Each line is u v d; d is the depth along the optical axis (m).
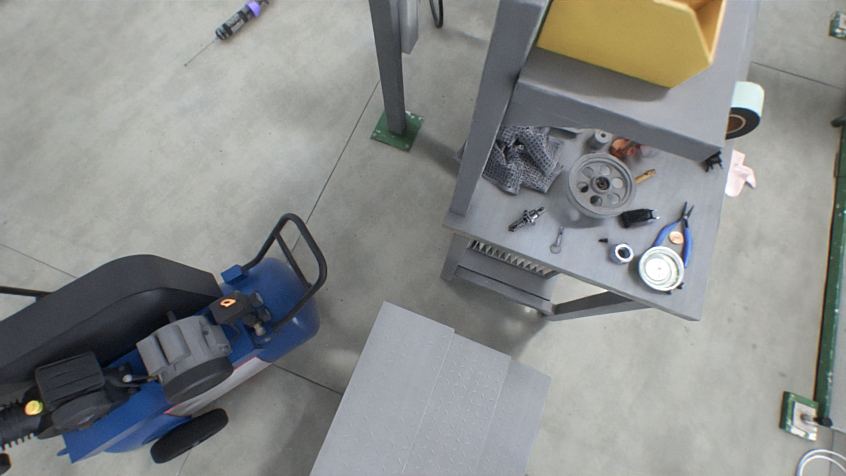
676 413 1.445
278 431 1.430
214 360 0.939
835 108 1.818
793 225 1.654
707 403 1.454
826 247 1.626
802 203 1.682
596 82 0.357
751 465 1.395
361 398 0.903
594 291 1.575
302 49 1.920
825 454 1.405
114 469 1.395
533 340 1.521
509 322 1.540
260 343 1.102
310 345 1.517
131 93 1.849
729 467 1.393
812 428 1.393
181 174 1.727
